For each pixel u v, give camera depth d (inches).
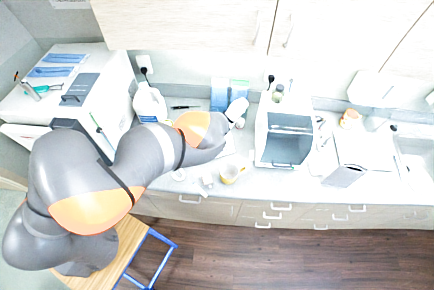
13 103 28.81
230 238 68.13
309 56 25.73
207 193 39.72
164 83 49.06
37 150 12.65
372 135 47.75
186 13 22.29
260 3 20.74
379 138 47.58
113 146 38.95
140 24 23.55
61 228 16.63
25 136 29.96
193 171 41.92
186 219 64.58
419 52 22.78
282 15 21.62
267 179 41.52
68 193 12.23
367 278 60.87
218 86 43.67
